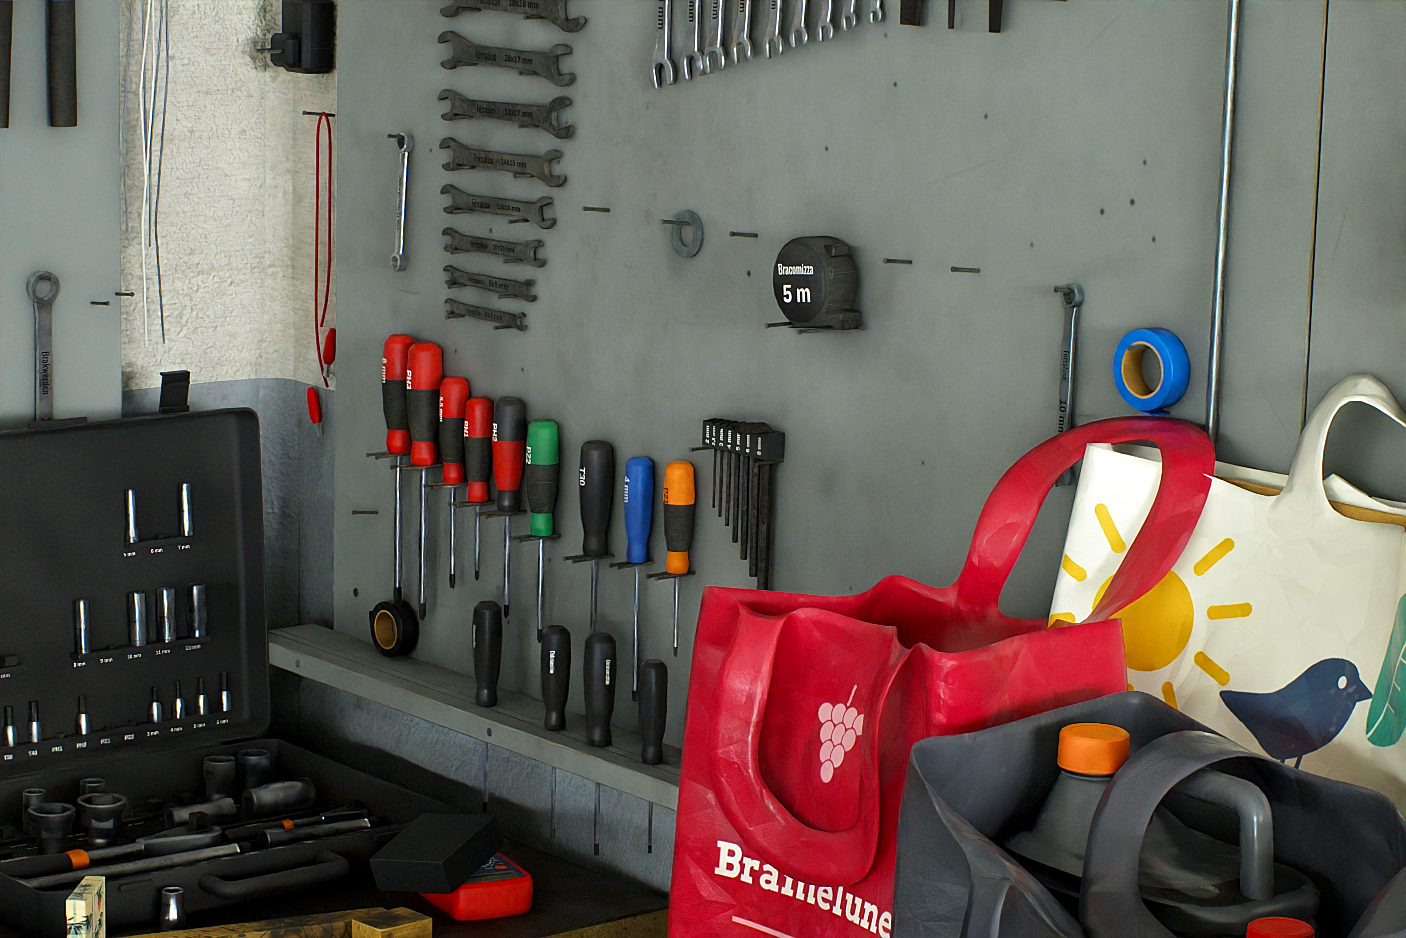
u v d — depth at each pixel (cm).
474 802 338.7
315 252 348.4
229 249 351.5
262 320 355.3
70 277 337.2
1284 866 223.9
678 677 307.7
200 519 341.6
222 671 344.5
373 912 301.2
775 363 293.7
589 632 317.0
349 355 342.4
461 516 330.6
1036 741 230.7
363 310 339.8
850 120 283.7
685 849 249.8
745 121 293.7
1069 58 264.3
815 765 242.9
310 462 355.5
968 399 276.3
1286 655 242.9
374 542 342.2
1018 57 268.4
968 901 213.9
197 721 341.8
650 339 306.2
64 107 331.1
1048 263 268.1
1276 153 249.6
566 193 313.4
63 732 333.9
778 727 246.1
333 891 312.0
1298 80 247.4
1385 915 207.6
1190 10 254.6
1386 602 235.7
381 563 341.6
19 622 330.0
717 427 297.3
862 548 287.5
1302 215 248.3
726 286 297.6
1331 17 244.6
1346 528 241.5
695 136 298.9
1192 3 254.4
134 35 341.0
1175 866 221.6
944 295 277.2
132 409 347.5
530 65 314.4
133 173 343.3
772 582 296.7
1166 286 259.0
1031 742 230.3
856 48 282.3
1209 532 249.1
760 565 295.3
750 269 295.0
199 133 347.3
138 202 344.1
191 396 351.6
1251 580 246.6
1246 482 249.5
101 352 340.6
